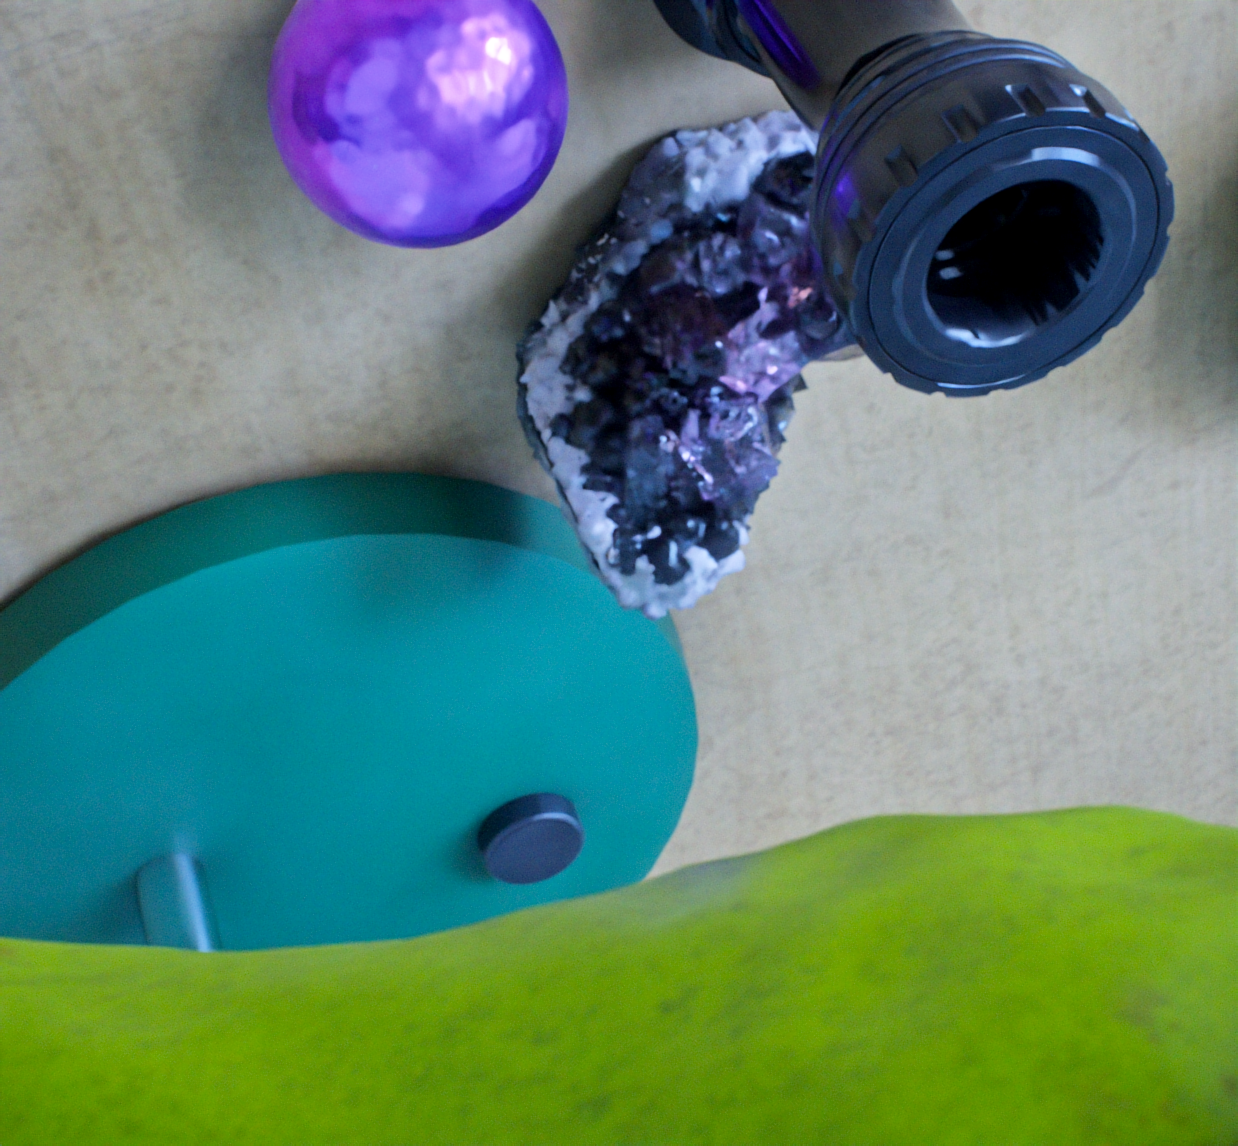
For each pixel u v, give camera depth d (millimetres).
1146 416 467
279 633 398
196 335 381
